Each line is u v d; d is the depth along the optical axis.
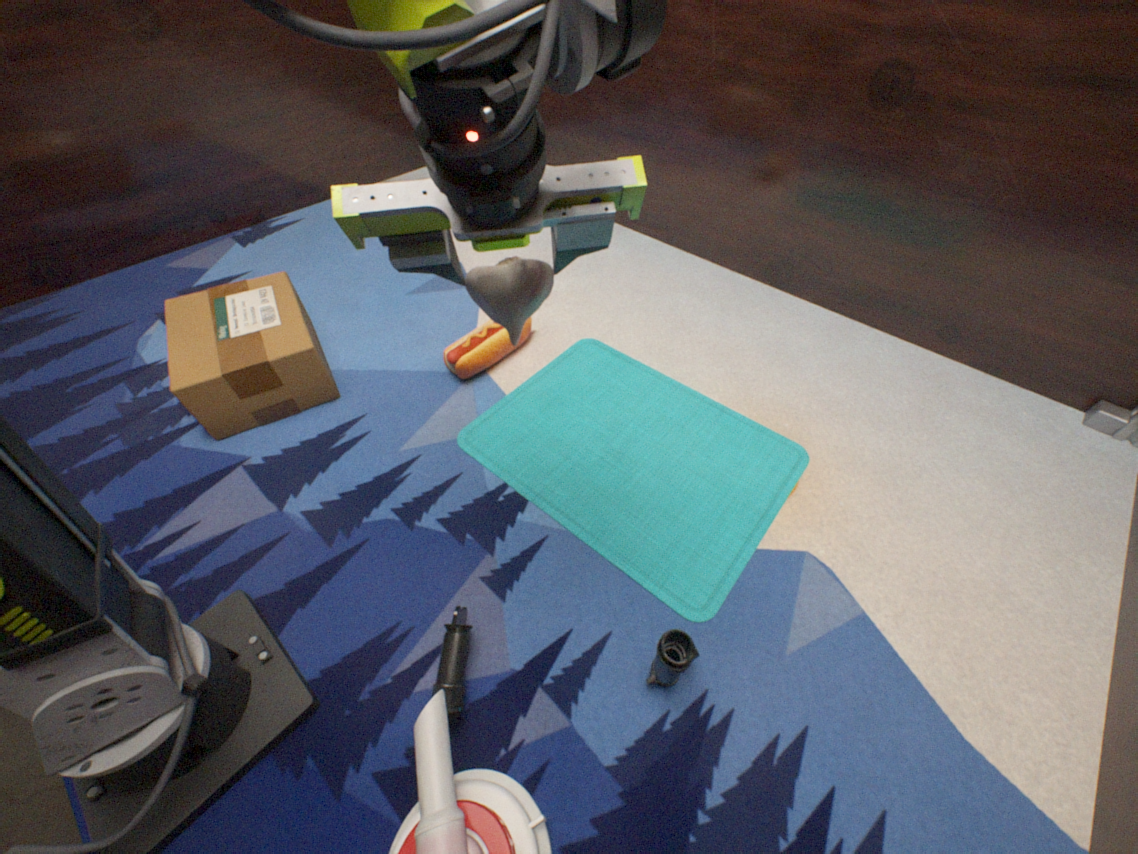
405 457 0.572
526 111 0.190
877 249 0.683
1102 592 0.469
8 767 0.978
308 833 0.346
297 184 0.980
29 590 0.215
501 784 0.348
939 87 0.549
